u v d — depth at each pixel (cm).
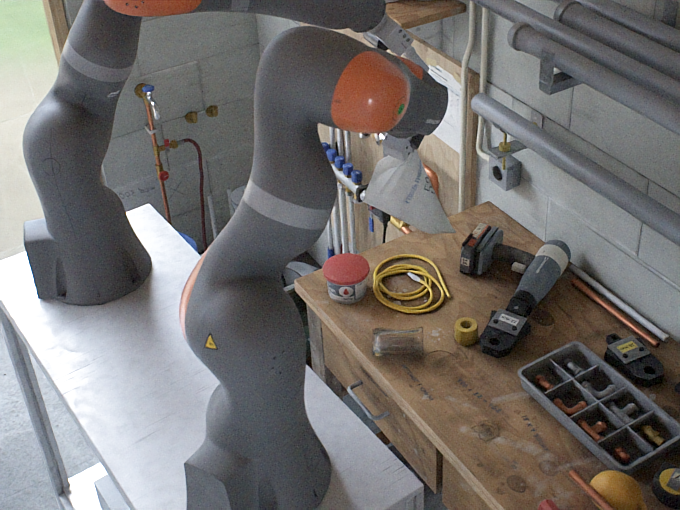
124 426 184.7
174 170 356.6
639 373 194.0
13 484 288.6
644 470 177.1
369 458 176.8
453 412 190.1
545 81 167.0
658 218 181.3
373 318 213.8
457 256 231.7
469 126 245.0
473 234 225.1
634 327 207.3
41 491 286.2
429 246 235.3
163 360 199.6
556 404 188.1
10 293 219.0
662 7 178.9
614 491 165.4
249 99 360.3
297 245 145.2
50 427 255.6
